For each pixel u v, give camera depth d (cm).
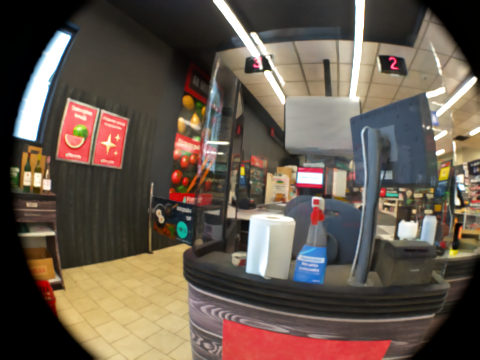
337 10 179.3
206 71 433.6
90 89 172.5
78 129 164.7
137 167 253.5
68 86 142.3
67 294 106.1
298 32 236.8
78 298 109.2
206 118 458.3
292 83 376.9
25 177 87.7
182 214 233.1
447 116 340.4
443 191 90.5
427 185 45.5
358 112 220.6
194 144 425.6
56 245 110.5
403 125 51.3
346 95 388.8
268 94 439.3
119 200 226.6
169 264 244.7
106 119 198.8
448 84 228.3
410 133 49.1
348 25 200.7
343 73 309.5
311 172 267.7
